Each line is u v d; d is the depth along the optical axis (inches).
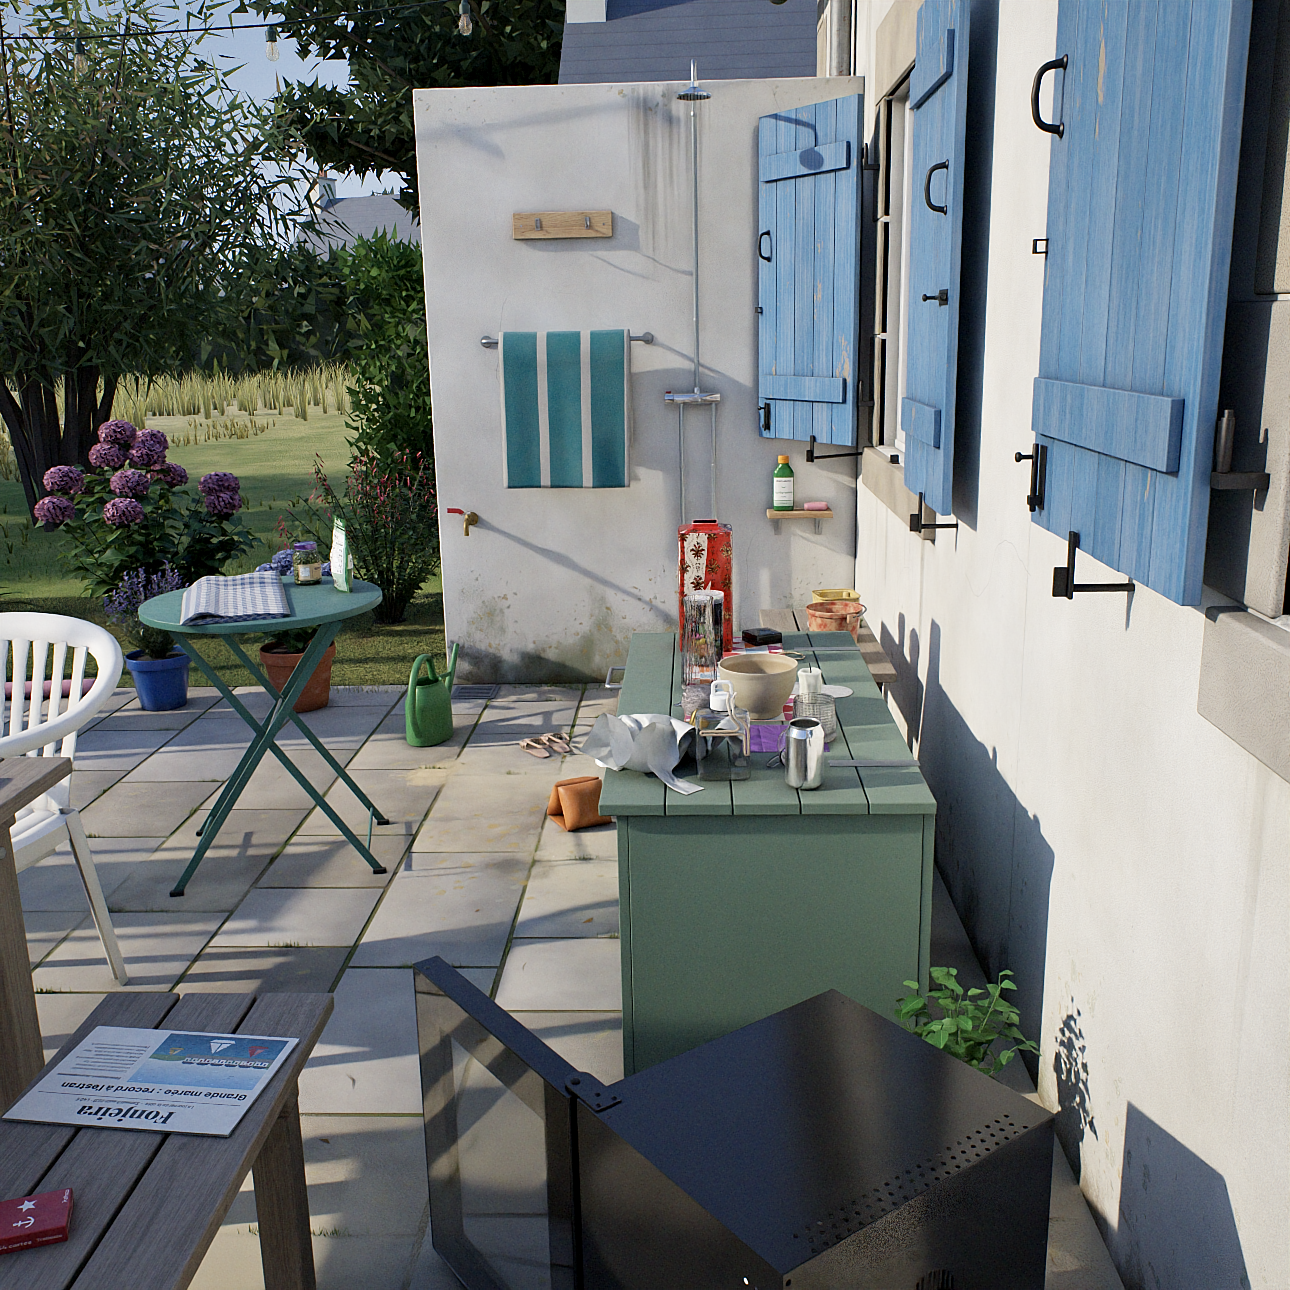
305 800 150.95
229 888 127.42
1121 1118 72.86
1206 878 60.25
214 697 194.51
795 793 85.92
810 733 85.31
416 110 178.86
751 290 183.00
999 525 100.59
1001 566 100.08
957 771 117.99
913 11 135.48
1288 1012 51.98
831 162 164.23
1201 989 61.00
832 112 163.64
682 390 186.80
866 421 177.95
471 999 67.44
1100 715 75.86
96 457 231.52
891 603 156.91
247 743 172.37
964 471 113.46
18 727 106.81
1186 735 62.52
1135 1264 70.76
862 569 184.00
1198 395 52.88
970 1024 77.34
